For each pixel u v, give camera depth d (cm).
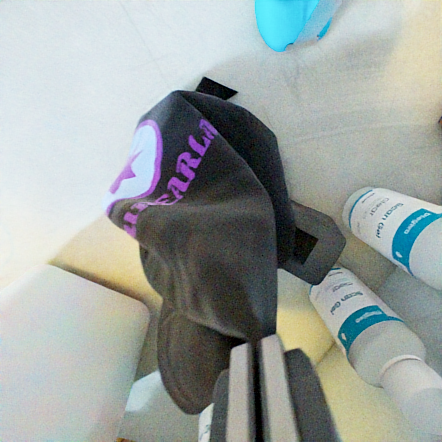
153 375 32.3
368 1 21.9
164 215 13.1
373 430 25.1
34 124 22.5
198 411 12.7
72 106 22.3
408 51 23.3
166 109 19.0
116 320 23.5
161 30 21.1
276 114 24.0
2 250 25.7
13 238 25.4
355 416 26.8
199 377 10.5
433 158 26.7
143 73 22.0
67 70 21.4
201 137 18.1
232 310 8.6
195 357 11.0
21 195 24.2
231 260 10.3
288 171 25.7
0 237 25.3
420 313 25.6
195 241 10.8
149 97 22.6
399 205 20.9
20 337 18.0
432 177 27.3
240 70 22.6
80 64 21.4
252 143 20.8
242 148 20.7
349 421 27.1
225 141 18.9
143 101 22.7
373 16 22.2
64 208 25.0
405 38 23.0
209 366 10.0
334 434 5.4
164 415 34.7
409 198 21.4
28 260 26.3
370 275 30.5
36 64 21.2
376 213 22.3
